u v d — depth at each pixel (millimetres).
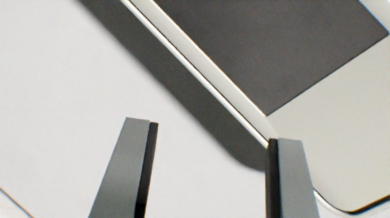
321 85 383
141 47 475
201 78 420
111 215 191
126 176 205
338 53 369
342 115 387
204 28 400
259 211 506
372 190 406
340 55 369
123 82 500
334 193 420
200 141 496
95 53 498
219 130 482
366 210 416
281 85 397
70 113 545
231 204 516
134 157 212
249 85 407
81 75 517
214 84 418
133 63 486
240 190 504
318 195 428
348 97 379
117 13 468
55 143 574
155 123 227
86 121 541
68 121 551
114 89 508
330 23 361
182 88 477
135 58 483
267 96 405
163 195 546
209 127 485
